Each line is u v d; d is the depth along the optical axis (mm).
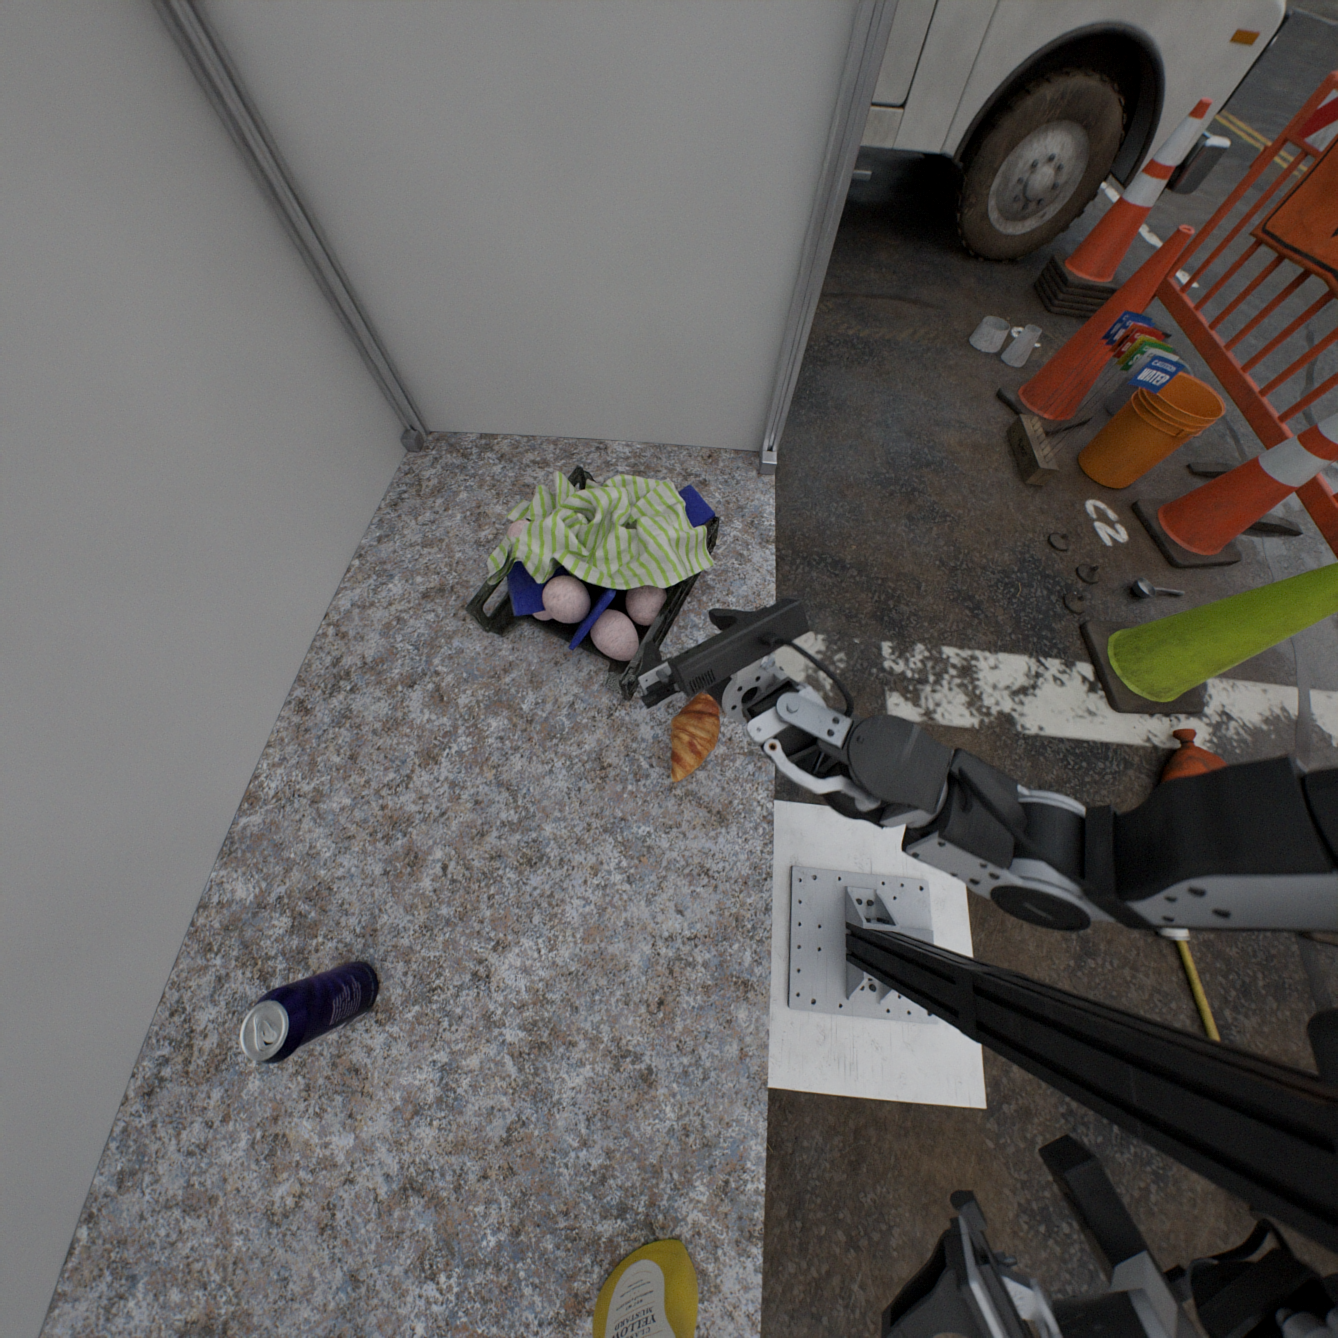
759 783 532
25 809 320
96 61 295
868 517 1665
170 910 438
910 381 2023
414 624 620
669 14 338
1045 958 1068
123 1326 321
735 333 586
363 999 411
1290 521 1664
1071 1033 293
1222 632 1103
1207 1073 204
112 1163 369
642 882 486
